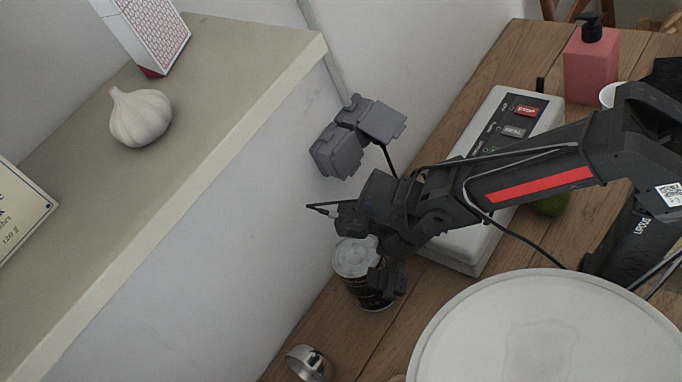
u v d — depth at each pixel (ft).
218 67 1.689
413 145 3.670
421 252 3.108
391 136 2.820
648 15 5.493
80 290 1.272
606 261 2.011
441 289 3.011
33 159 1.717
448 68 3.744
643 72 3.487
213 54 1.749
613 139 1.520
